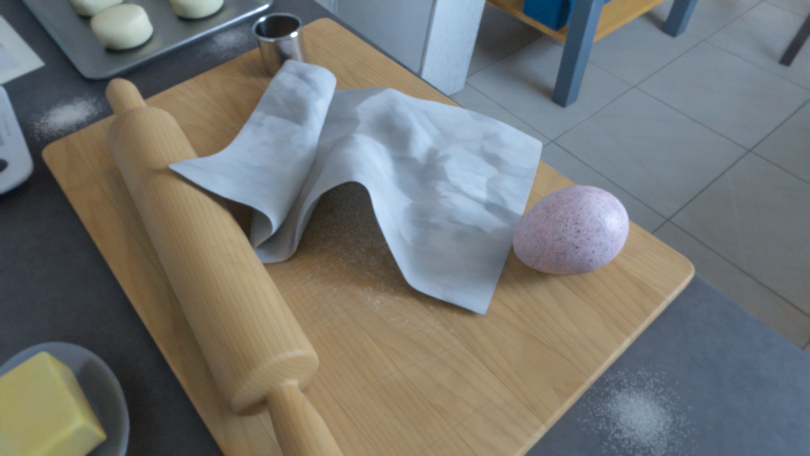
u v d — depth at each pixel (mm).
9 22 638
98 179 442
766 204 1580
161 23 622
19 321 381
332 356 336
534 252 336
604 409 328
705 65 2008
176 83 551
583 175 1678
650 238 385
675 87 1933
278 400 282
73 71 570
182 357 340
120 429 313
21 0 670
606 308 351
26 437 283
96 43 600
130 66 549
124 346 366
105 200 427
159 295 369
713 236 1514
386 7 1623
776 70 1974
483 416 310
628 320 345
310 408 282
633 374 341
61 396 297
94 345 367
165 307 363
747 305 1375
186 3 604
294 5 639
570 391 317
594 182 1658
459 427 306
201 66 568
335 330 348
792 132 1766
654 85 1945
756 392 331
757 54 2039
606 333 340
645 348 351
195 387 327
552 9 1703
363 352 337
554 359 330
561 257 331
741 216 1555
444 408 314
